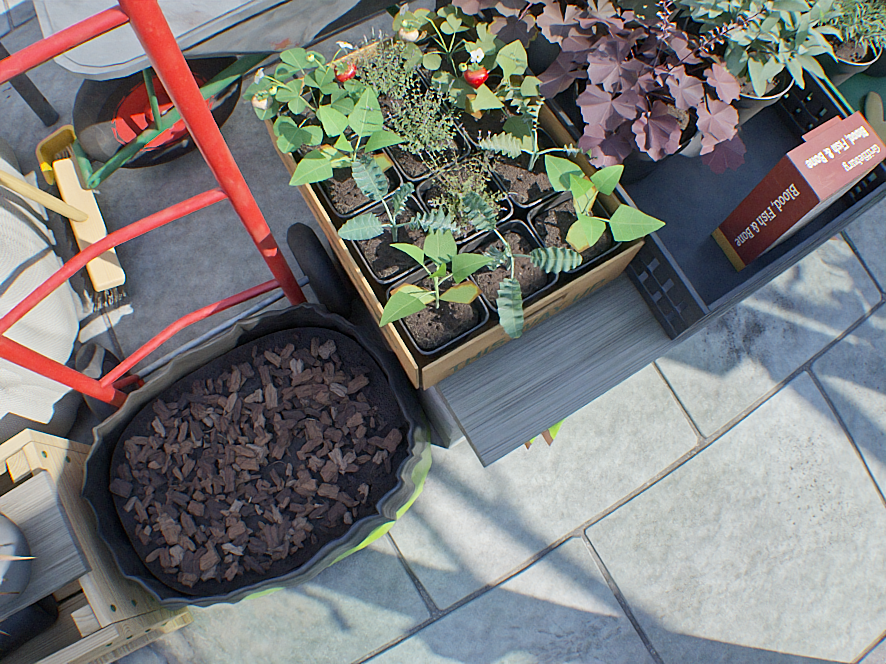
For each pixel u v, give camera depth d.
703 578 1.138
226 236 1.297
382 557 1.140
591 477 1.187
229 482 0.895
